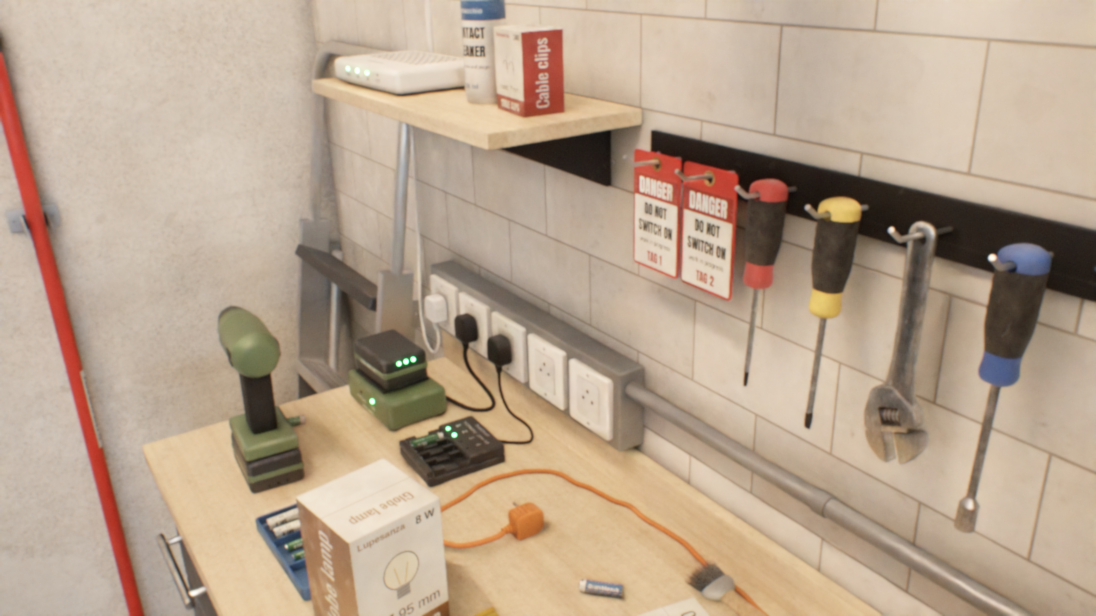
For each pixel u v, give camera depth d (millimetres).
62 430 1766
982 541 767
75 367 1670
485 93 1060
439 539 927
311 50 1810
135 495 1886
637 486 1166
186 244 1789
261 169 1826
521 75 961
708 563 1044
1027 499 723
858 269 809
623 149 1054
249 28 1733
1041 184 654
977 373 733
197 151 1748
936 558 790
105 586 1910
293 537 1107
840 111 786
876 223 774
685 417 1030
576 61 1091
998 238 685
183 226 1776
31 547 1801
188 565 1372
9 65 1539
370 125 1674
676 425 1041
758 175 876
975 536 772
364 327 1967
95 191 1670
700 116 933
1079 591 704
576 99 1076
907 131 735
